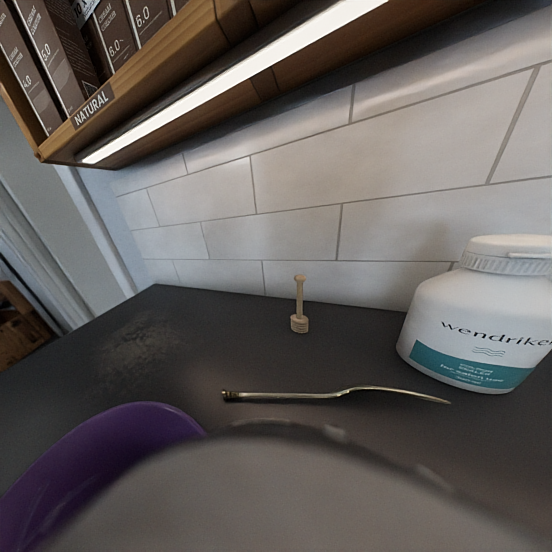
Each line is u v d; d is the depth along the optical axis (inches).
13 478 5.46
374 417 5.46
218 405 6.51
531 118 5.29
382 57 6.12
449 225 7.13
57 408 7.42
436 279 5.69
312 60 5.88
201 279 15.71
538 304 4.21
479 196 6.43
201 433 4.16
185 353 9.18
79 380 8.62
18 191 38.23
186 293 15.99
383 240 8.36
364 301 10.12
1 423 7.19
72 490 4.36
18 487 3.82
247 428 2.00
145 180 13.20
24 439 6.47
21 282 58.16
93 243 52.47
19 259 41.60
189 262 15.35
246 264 12.67
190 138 10.47
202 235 13.24
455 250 7.40
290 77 6.55
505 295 4.47
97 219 18.39
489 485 3.98
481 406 5.30
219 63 5.15
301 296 8.44
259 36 4.53
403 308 9.37
